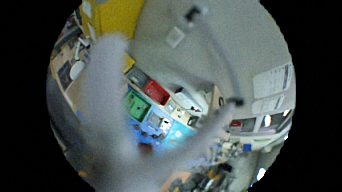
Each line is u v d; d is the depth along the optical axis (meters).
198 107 0.627
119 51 0.086
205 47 0.269
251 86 0.245
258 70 0.170
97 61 0.063
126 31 0.285
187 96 0.577
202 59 0.325
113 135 0.056
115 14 0.133
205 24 0.138
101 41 0.067
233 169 1.743
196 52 0.312
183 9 0.170
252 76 0.210
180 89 0.577
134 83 0.624
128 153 0.060
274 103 0.150
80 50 0.297
